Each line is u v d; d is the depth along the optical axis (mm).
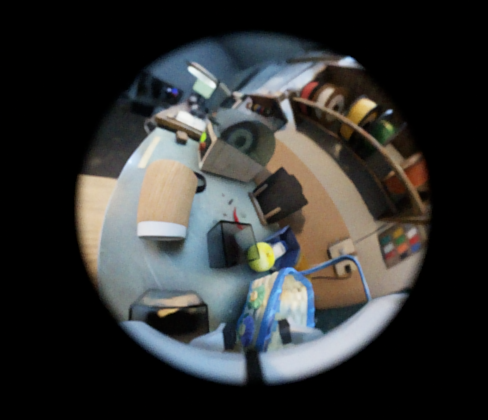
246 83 748
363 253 210
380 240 161
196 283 107
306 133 378
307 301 122
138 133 535
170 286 75
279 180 343
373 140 93
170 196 86
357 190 248
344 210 290
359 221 241
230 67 805
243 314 101
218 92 1429
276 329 96
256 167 375
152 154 138
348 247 242
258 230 325
